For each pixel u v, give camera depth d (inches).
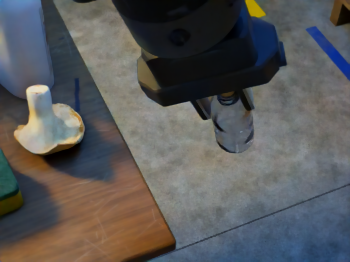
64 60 32.13
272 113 70.97
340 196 63.72
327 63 76.61
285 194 63.72
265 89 73.43
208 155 66.78
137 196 26.75
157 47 17.71
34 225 25.69
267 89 73.44
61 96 30.47
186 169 65.49
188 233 60.45
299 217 61.95
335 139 68.68
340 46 78.71
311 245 59.92
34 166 27.66
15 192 25.33
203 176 64.95
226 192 63.70
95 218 25.98
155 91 20.43
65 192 26.79
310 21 81.77
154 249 25.15
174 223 61.15
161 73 19.70
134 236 25.47
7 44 27.60
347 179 65.15
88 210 26.23
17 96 30.16
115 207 26.36
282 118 70.51
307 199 63.38
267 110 71.25
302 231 60.91
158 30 16.92
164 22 16.59
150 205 26.47
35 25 27.44
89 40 78.29
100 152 28.26
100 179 27.29
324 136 68.92
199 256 58.85
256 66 19.65
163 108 71.06
